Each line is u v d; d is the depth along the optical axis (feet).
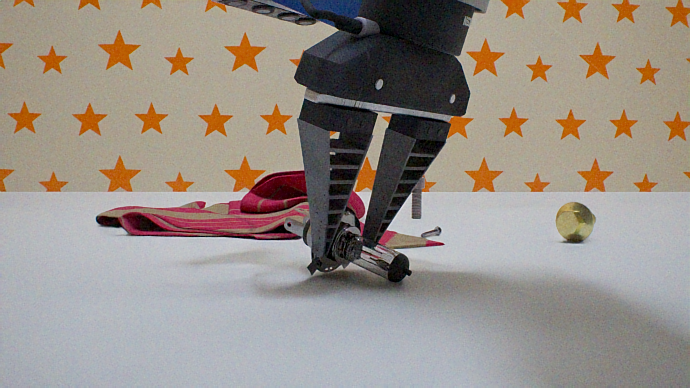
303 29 4.101
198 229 2.013
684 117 4.389
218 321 0.989
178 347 0.855
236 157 4.099
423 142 1.476
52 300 1.112
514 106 4.264
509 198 3.669
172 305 1.088
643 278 1.342
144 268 1.426
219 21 4.046
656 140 4.376
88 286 1.230
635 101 4.347
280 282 1.288
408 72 1.217
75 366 0.773
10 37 3.924
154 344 0.867
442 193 4.073
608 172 4.352
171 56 4.028
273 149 4.120
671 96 4.372
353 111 1.165
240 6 1.427
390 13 1.179
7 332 0.911
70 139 3.991
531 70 4.263
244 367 0.779
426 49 1.242
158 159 4.051
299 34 4.100
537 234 2.064
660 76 4.356
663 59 4.353
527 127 4.280
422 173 1.443
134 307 1.071
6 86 3.936
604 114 4.329
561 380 0.738
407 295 1.179
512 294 1.190
